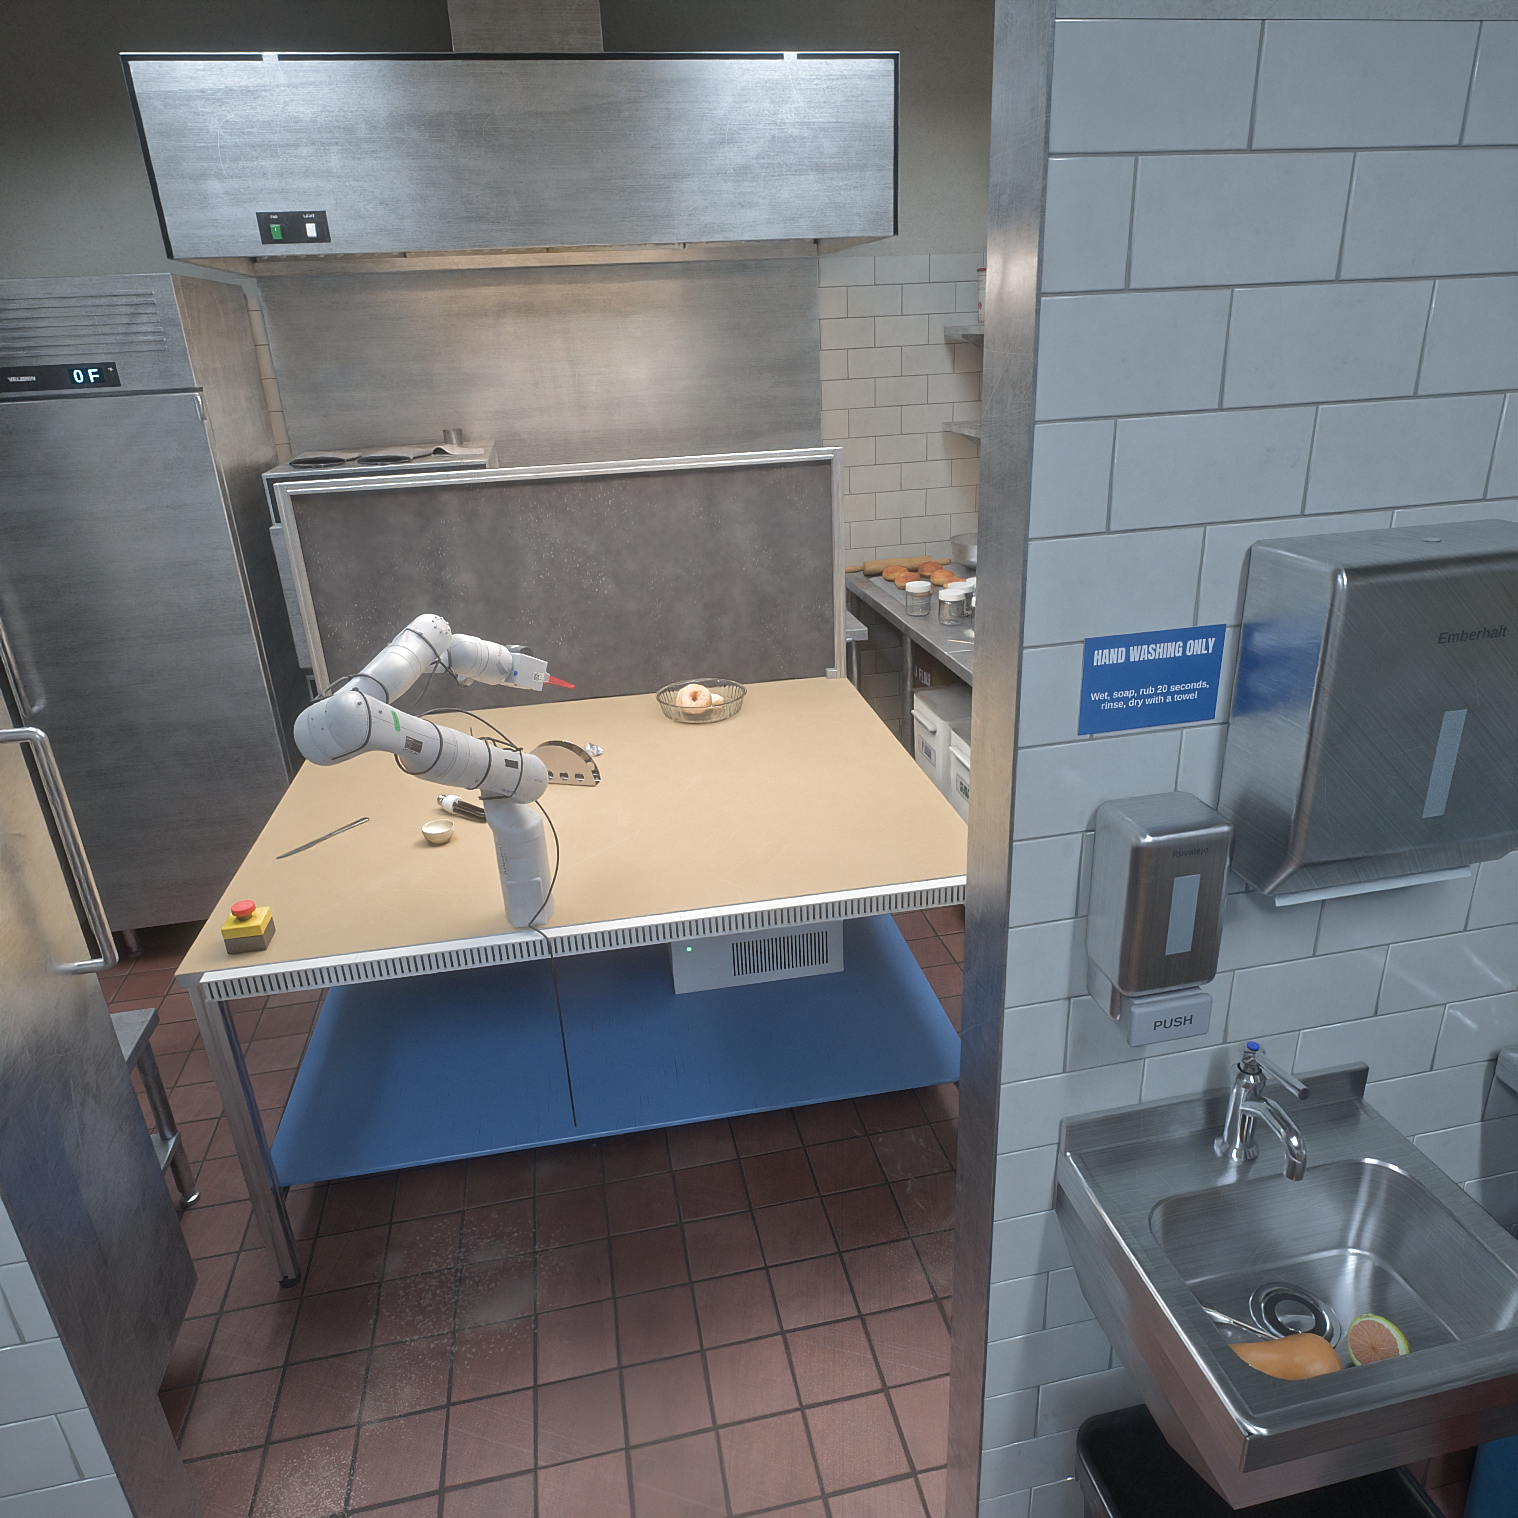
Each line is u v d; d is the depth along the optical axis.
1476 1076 1.352
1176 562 0.998
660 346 3.627
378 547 2.902
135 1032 2.159
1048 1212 1.282
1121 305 0.898
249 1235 2.292
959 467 4.011
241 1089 1.972
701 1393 1.907
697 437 3.762
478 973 2.780
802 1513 1.706
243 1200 2.389
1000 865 1.098
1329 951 1.219
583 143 2.592
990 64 3.529
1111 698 1.034
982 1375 1.361
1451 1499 1.683
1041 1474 1.469
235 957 1.898
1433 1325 1.143
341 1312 2.099
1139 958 1.041
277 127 2.454
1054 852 1.090
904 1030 2.479
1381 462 1.003
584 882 2.101
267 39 3.110
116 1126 1.749
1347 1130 1.250
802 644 3.217
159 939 3.468
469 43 2.801
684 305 3.595
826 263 3.650
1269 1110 1.149
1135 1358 1.147
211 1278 2.189
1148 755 1.070
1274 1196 1.197
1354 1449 0.958
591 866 2.162
